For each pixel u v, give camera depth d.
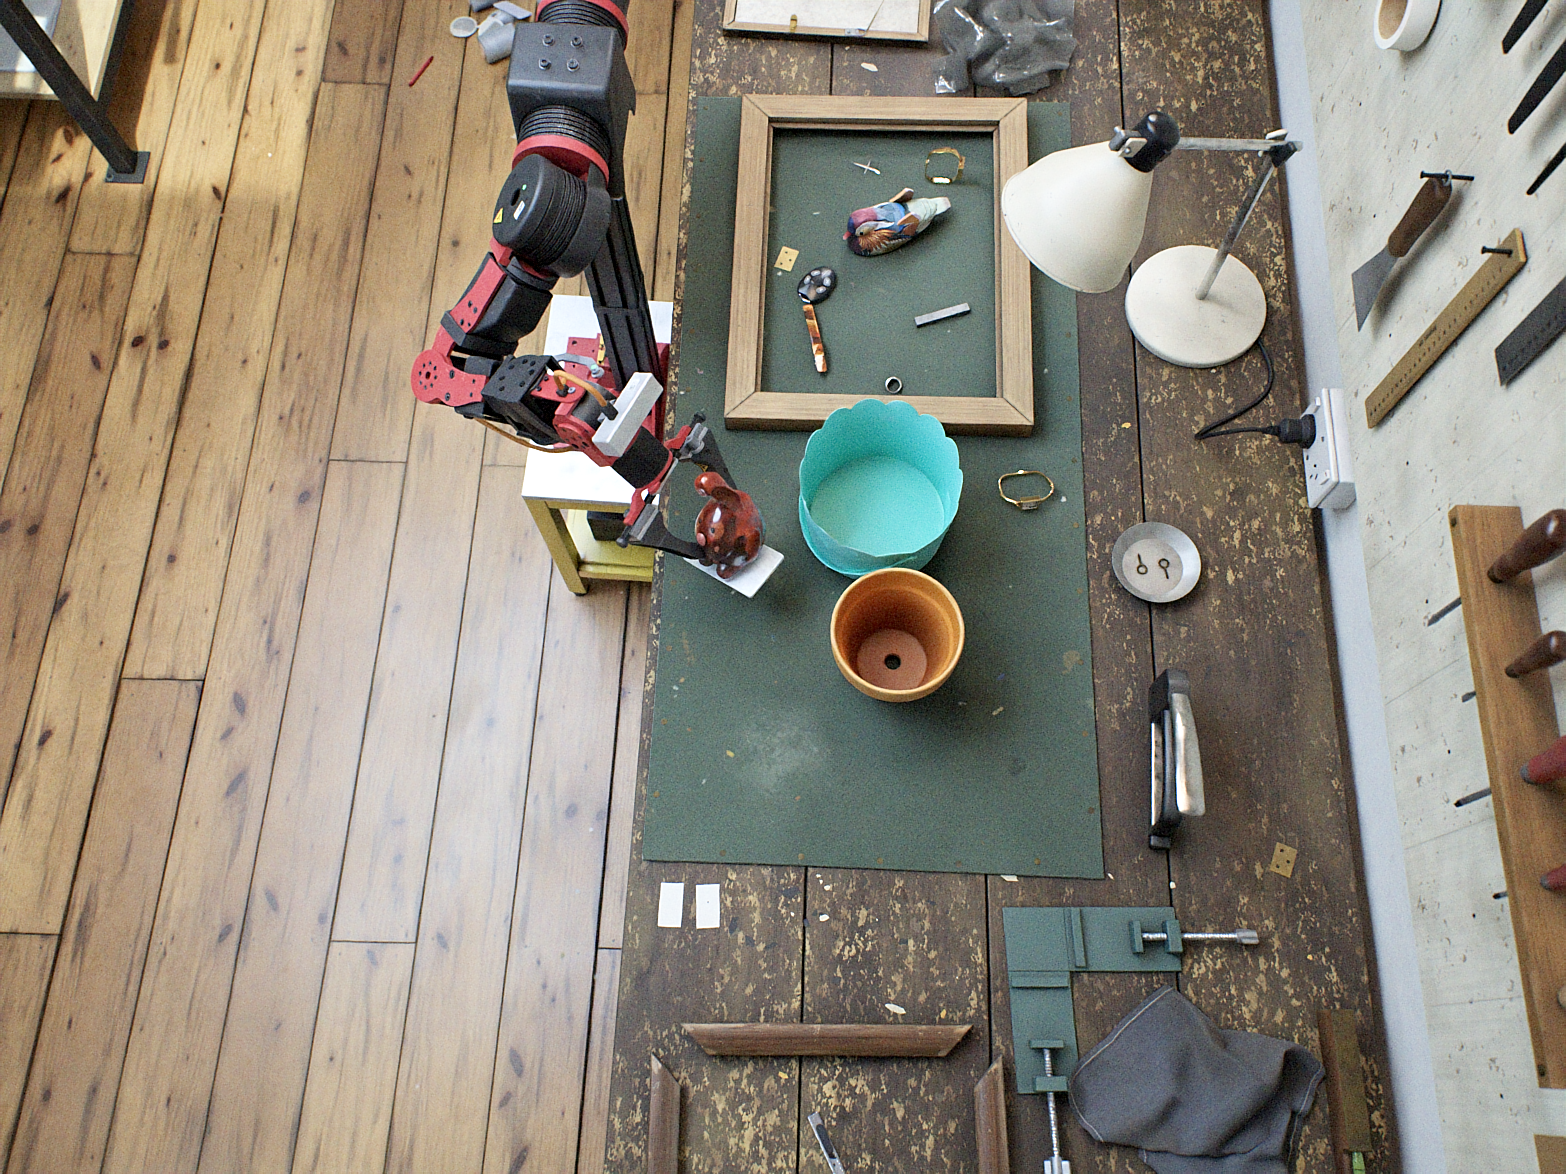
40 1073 2.242
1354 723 1.512
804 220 1.744
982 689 1.516
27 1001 2.281
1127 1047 1.383
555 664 2.476
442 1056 2.239
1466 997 1.175
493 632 2.500
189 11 3.027
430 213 2.833
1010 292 1.661
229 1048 2.249
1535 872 1.003
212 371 2.704
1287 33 1.818
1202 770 1.485
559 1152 2.185
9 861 2.364
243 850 2.365
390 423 2.658
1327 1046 1.365
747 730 1.502
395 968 2.290
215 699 2.462
